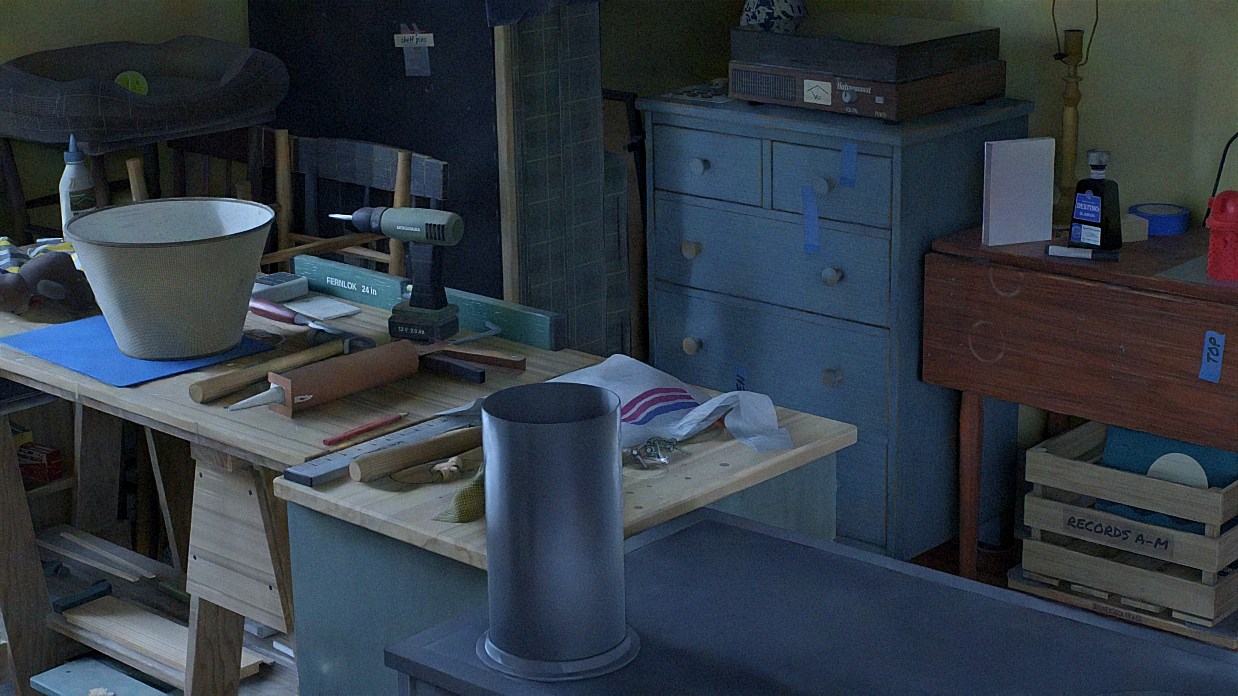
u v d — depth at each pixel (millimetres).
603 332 4528
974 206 4202
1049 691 2021
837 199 4116
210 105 4194
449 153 4360
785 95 4186
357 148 4274
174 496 3730
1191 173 4145
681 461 2680
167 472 3722
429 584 2516
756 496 2686
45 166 4505
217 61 4422
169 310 3084
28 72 4293
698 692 2034
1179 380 3688
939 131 4042
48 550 3830
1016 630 2156
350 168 4297
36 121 4041
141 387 3024
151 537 4327
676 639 2151
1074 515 3937
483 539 2439
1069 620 2177
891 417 4144
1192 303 3638
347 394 2949
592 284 4465
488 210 4320
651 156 4422
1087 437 4129
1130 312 3724
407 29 4364
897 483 4177
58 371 3107
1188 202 4163
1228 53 4038
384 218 3203
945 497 4313
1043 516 3982
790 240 4218
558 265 4378
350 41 4492
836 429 2787
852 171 4076
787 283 4248
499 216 4304
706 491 2591
